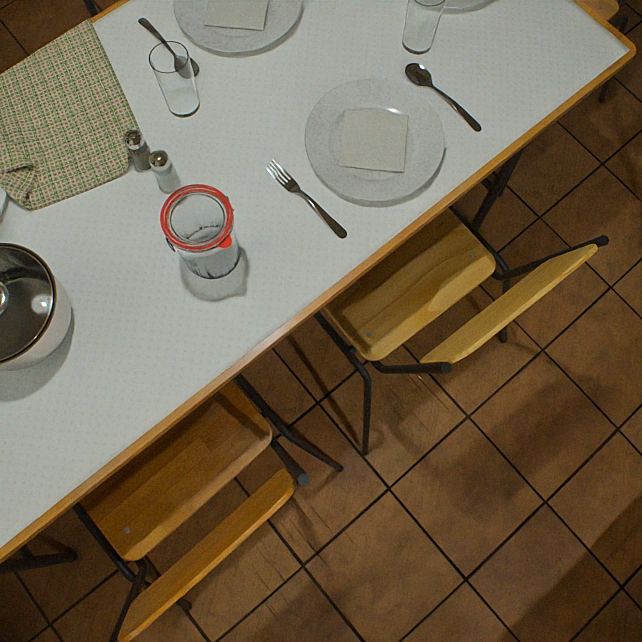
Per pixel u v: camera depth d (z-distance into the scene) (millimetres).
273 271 984
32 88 1078
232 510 1572
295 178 1035
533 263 1152
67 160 1034
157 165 945
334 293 975
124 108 1067
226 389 1210
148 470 1160
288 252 994
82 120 1059
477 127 1069
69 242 992
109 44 1112
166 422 908
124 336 946
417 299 1275
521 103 1090
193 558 871
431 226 1327
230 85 1089
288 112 1074
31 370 927
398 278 1289
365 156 1036
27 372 926
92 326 950
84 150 1041
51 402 913
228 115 1070
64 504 869
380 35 1128
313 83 1093
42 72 1089
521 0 1163
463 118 1078
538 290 910
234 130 1061
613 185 1881
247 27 1111
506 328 1630
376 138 1046
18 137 1028
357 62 1109
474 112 1082
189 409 915
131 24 1127
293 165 1043
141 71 1094
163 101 1076
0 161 1000
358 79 1098
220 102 1078
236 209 1016
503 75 1107
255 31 1118
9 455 888
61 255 984
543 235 1825
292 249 996
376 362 1248
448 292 1282
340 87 1067
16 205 1010
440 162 1050
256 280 978
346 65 1106
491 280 1778
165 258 987
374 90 1073
